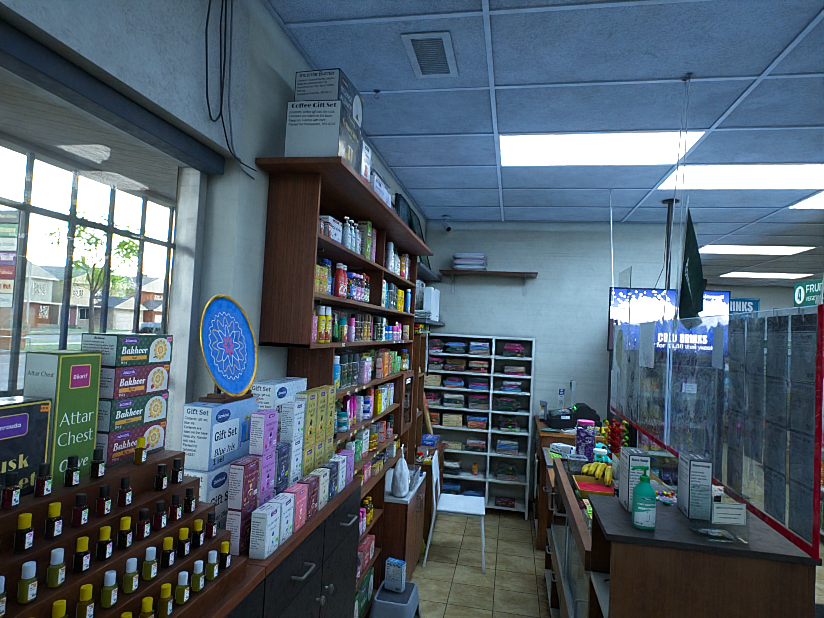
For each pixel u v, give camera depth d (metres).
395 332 3.601
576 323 5.405
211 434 1.515
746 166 3.511
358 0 1.957
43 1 1.089
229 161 1.895
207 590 1.135
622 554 1.509
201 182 1.874
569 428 4.467
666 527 1.585
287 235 2.076
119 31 1.297
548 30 2.088
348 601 2.119
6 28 1.065
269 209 2.096
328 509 1.829
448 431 5.595
